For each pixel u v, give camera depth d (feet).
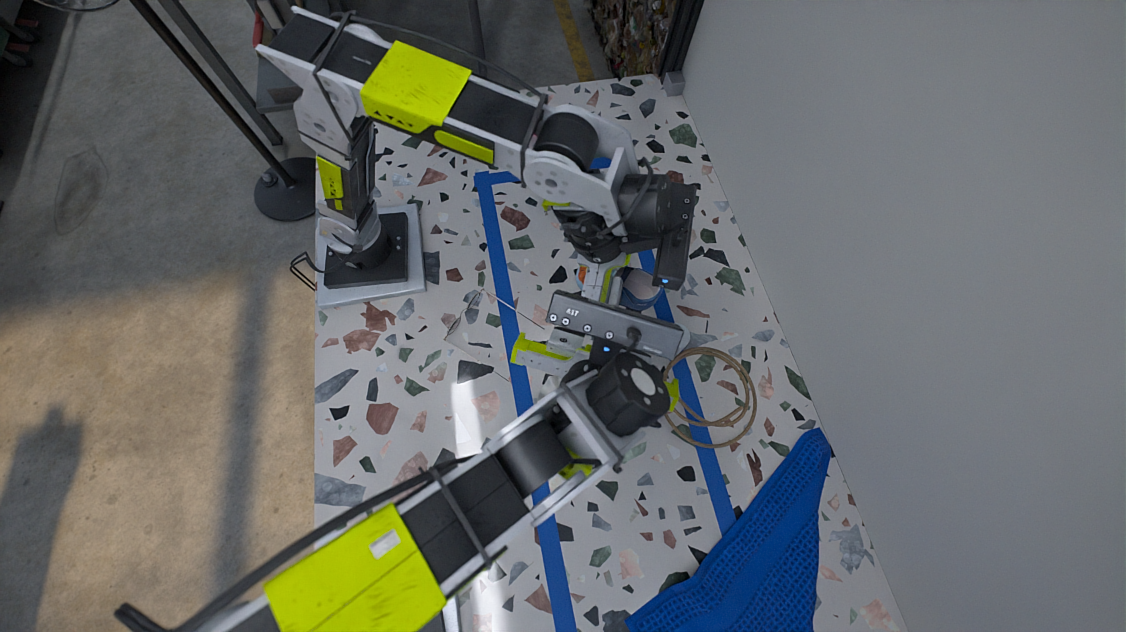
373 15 7.406
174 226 5.702
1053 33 1.156
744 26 2.434
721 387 2.450
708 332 2.575
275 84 5.848
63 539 4.299
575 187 1.267
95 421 4.737
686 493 2.231
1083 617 1.323
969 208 1.445
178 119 6.392
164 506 4.445
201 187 5.950
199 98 6.562
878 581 2.107
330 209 2.019
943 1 1.408
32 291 5.286
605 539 2.137
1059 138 1.183
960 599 1.732
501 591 2.038
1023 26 1.216
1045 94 1.196
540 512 1.006
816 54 1.966
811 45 1.985
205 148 6.206
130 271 5.434
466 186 2.916
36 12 7.166
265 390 4.932
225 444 4.696
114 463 4.582
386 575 0.831
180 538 4.341
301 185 5.877
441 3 7.585
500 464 1.074
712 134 2.983
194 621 0.692
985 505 1.567
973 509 1.615
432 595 0.839
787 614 1.997
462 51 1.252
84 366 4.961
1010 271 1.359
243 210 5.832
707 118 3.010
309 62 1.223
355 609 0.786
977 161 1.395
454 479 0.986
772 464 2.300
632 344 1.178
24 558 4.224
